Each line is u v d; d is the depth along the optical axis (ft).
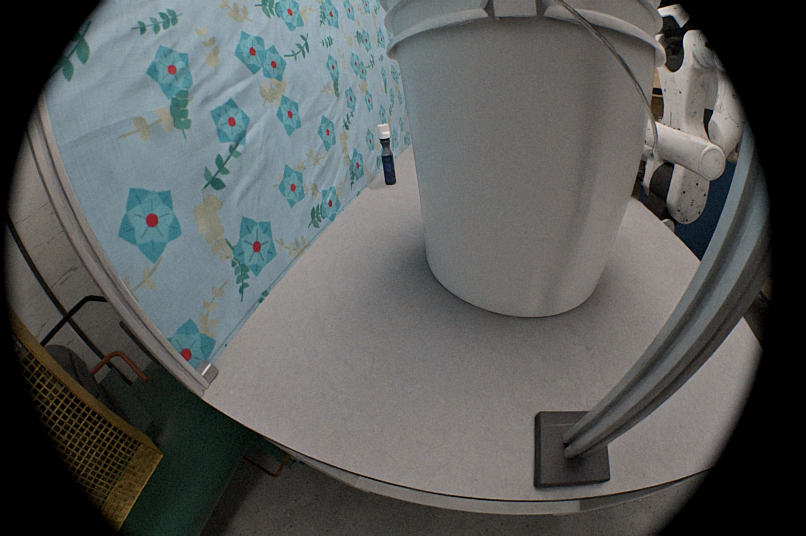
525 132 0.497
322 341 0.889
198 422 1.438
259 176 1.045
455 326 0.868
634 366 0.270
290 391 0.725
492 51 0.423
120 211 0.484
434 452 0.532
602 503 0.945
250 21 0.767
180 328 0.700
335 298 1.077
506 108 0.487
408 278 1.123
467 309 0.924
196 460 1.275
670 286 0.759
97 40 0.253
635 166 0.506
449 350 0.790
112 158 0.431
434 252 0.997
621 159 0.469
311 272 1.262
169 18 0.436
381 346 0.843
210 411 1.553
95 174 0.390
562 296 0.750
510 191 0.602
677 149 1.045
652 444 0.354
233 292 0.948
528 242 0.659
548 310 0.792
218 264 0.870
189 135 0.675
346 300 1.058
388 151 2.043
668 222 1.681
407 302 1.002
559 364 0.659
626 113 0.395
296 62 1.137
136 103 0.456
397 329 0.896
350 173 1.922
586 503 1.124
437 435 0.569
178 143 0.640
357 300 1.050
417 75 0.614
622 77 0.344
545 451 0.440
